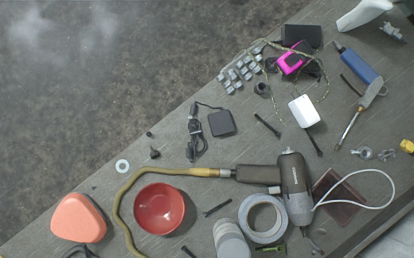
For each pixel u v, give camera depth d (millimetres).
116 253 942
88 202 913
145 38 1859
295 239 943
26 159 1831
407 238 894
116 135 1836
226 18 1863
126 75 1850
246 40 1858
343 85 962
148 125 1838
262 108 959
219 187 950
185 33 1860
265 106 959
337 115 958
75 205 891
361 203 935
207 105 955
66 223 889
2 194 1823
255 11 1865
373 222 924
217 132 930
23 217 1818
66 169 1828
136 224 945
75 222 889
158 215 928
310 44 938
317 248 931
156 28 1861
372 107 959
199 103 955
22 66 1853
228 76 953
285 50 966
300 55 870
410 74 963
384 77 963
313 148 954
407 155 953
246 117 958
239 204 947
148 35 1860
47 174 1827
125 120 1840
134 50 1856
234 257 743
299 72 963
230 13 1864
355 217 946
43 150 1833
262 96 960
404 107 959
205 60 1853
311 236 943
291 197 889
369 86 939
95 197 949
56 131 1837
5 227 1815
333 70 964
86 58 1854
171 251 942
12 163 1830
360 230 933
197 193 949
